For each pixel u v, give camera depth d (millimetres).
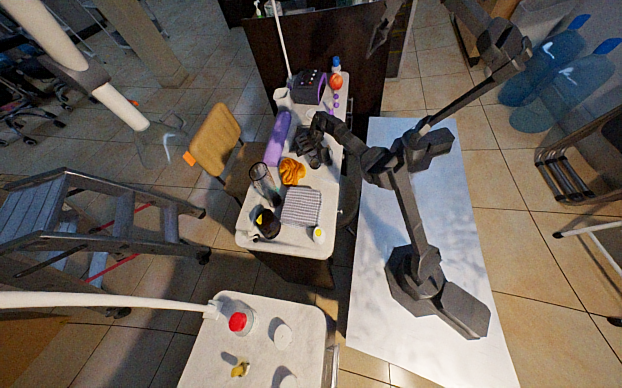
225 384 598
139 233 1878
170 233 1471
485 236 1403
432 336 589
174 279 1603
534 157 1644
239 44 3623
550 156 1568
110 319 1537
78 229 1405
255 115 2529
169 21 4540
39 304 351
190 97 2961
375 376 1129
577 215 1404
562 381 1067
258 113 2541
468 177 1642
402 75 2456
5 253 970
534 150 1673
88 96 3039
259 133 2343
